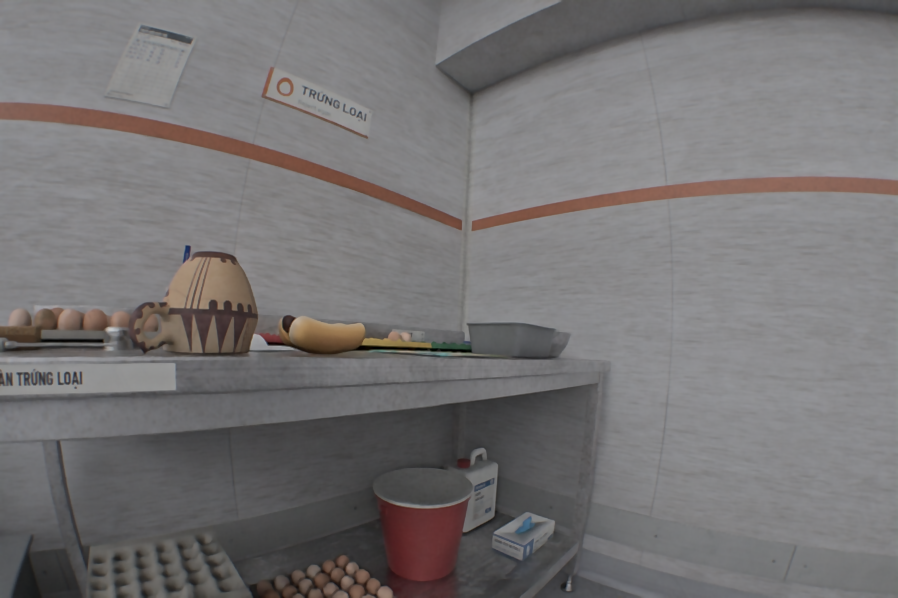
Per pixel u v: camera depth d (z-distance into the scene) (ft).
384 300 4.405
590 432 3.696
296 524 3.593
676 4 2.606
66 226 1.705
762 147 2.612
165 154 2.258
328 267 3.768
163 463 2.537
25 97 1.010
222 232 2.830
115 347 1.111
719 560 3.014
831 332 2.341
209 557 1.815
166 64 1.974
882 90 1.359
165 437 2.559
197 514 2.767
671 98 3.218
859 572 1.868
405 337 3.934
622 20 3.169
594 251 4.104
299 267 3.502
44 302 1.649
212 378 0.933
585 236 4.173
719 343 3.168
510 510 4.970
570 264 4.330
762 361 2.858
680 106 3.164
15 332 0.695
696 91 2.991
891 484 1.789
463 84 5.085
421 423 5.046
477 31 3.992
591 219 4.104
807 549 2.352
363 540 3.565
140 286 2.312
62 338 1.097
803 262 2.498
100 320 1.318
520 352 2.660
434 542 2.862
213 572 1.682
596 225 4.065
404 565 2.913
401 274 4.577
